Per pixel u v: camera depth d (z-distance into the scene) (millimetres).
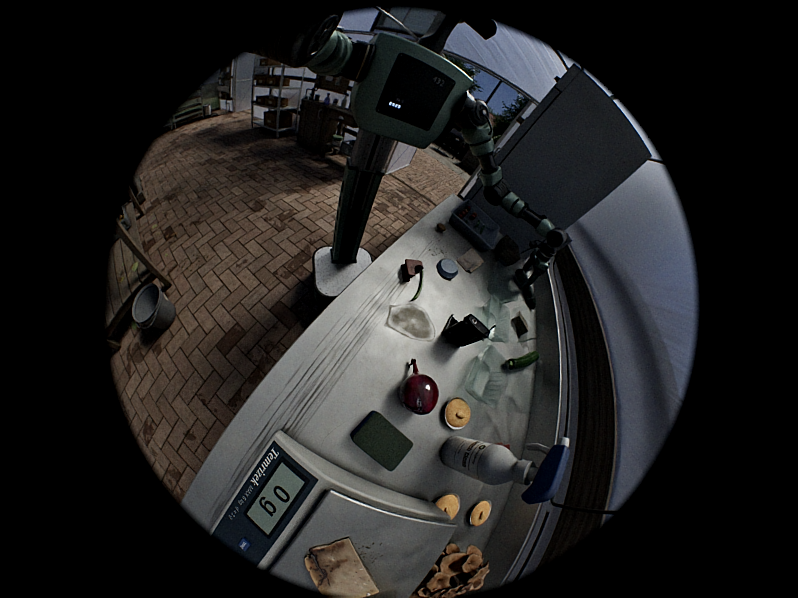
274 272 1166
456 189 3523
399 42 144
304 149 2069
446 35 135
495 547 173
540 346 570
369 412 283
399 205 2203
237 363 819
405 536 128
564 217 731
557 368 446
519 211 553
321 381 274
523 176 719
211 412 619
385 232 1840
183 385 579
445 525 149
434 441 299
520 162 675
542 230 511
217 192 1166
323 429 240
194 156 1143
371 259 1261
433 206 2589
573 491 180
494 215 968
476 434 338
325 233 1514
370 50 160
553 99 345
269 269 1155
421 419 311
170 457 317
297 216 1466
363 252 1259
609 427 213
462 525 217
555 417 349
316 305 1207
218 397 681
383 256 454
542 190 711
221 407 664
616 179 407
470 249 602
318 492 142
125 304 347
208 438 537
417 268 467
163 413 418
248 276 1061
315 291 1014
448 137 4793
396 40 139
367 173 635
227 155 1411
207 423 575
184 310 736
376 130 353
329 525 111
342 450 235
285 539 86
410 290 440
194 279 839
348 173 610
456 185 3687
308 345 291
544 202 748
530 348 562
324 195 1738
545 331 588
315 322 314
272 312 1050
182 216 898
